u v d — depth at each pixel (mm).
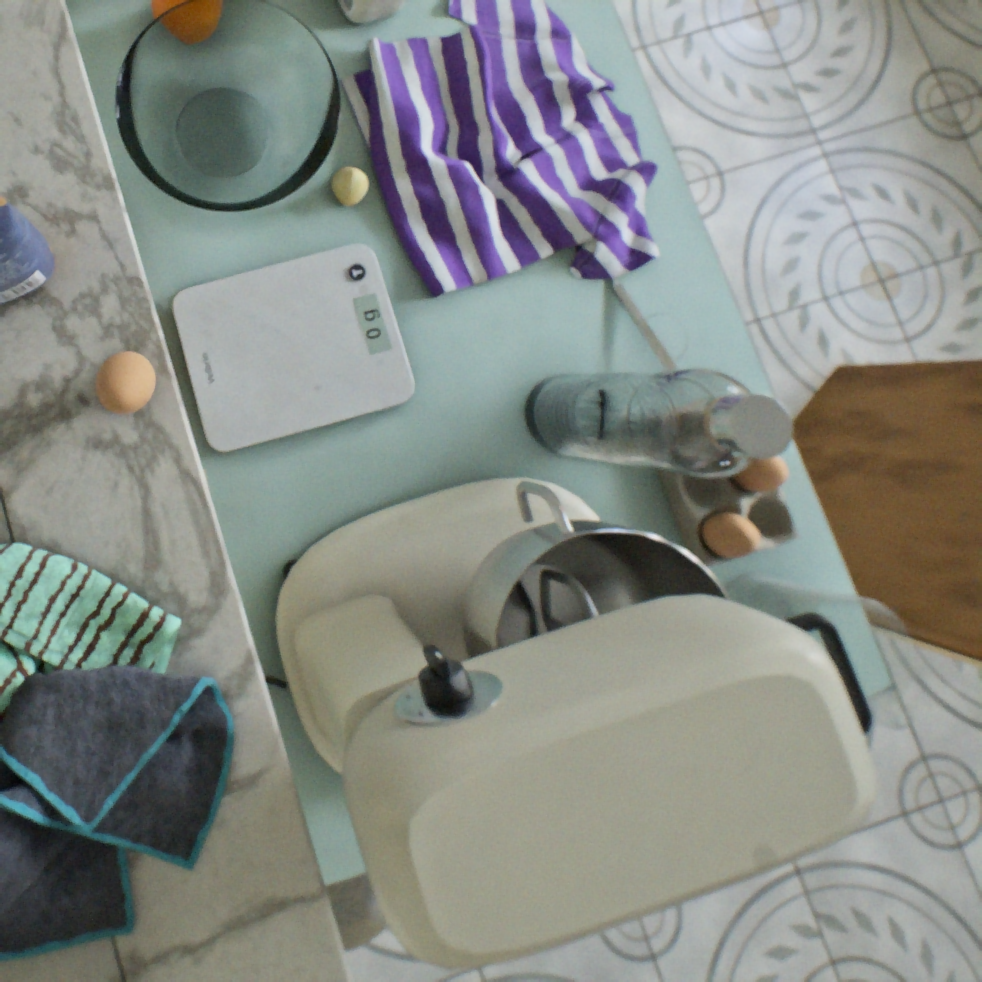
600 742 450
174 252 847
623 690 462
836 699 458
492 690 496
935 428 1277
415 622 754
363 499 807
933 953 1423
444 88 875
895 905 1435
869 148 1671
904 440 1310
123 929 537
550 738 451
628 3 1720
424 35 891
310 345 814
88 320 609
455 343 834
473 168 861
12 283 538
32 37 647
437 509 775
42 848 521
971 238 1641
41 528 584
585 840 441
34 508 586
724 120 1677
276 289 823
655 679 463
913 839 1453
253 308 820
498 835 441
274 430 800
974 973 1418
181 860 545
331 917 544
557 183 850
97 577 566
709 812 444
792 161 1664
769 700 454
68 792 510
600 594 735
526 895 437
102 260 617
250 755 560
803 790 447
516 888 437
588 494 810
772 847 442
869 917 1431
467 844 440
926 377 1375
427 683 502
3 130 633
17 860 510
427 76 867
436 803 444
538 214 845
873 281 1624
